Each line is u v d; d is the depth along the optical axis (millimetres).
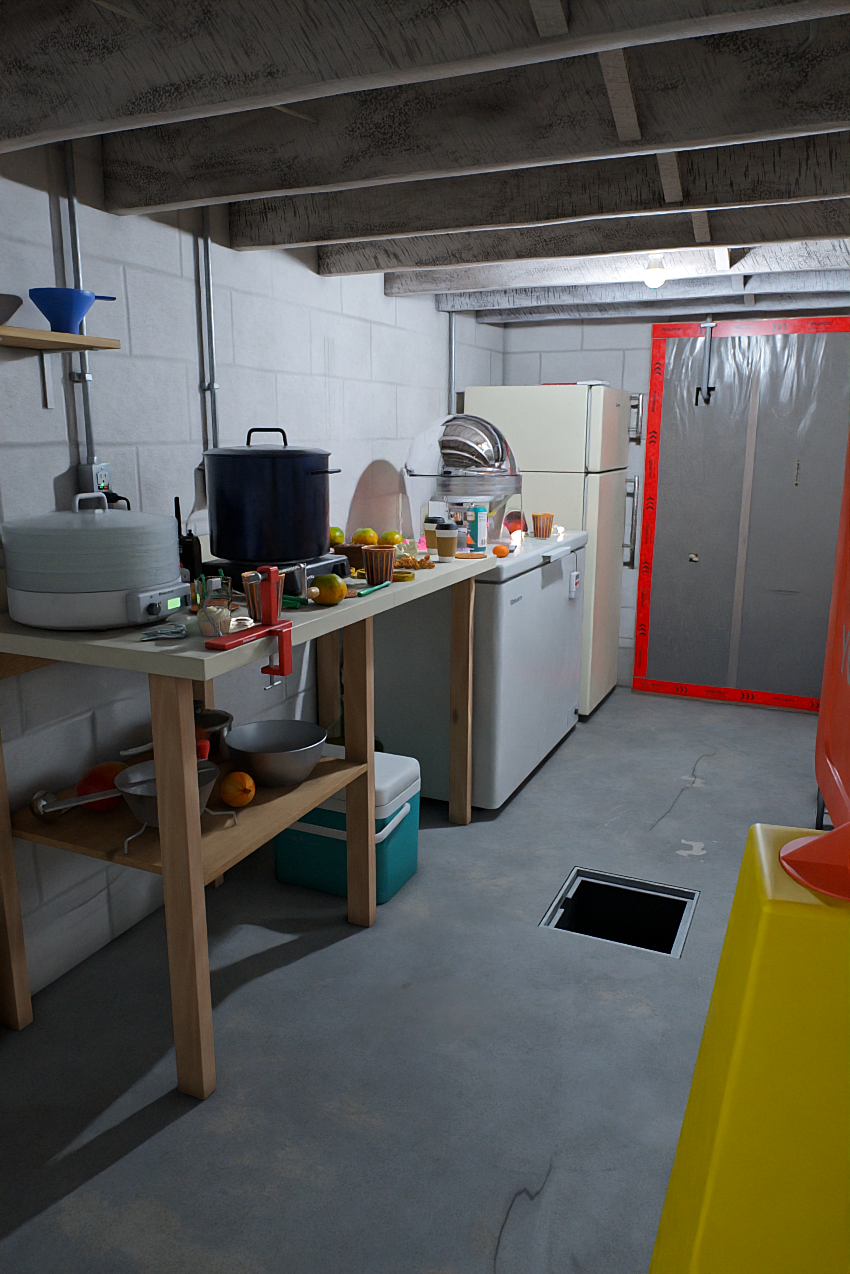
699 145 1499
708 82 1453
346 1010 1965
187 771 1556
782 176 1832
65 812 1896
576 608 3598
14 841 1922
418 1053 1830
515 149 1601
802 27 1386
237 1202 1472
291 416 2738
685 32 1081
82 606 1616
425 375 3582
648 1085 1742
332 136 1736
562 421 3661
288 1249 1387
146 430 2171
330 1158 1563
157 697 1535
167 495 2262
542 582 3130
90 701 2087
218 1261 1366
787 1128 407
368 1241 1402
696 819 2942
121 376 2078
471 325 3966
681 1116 1662
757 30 1411
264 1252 1381
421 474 2988
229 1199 1477
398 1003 1990
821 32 1377
